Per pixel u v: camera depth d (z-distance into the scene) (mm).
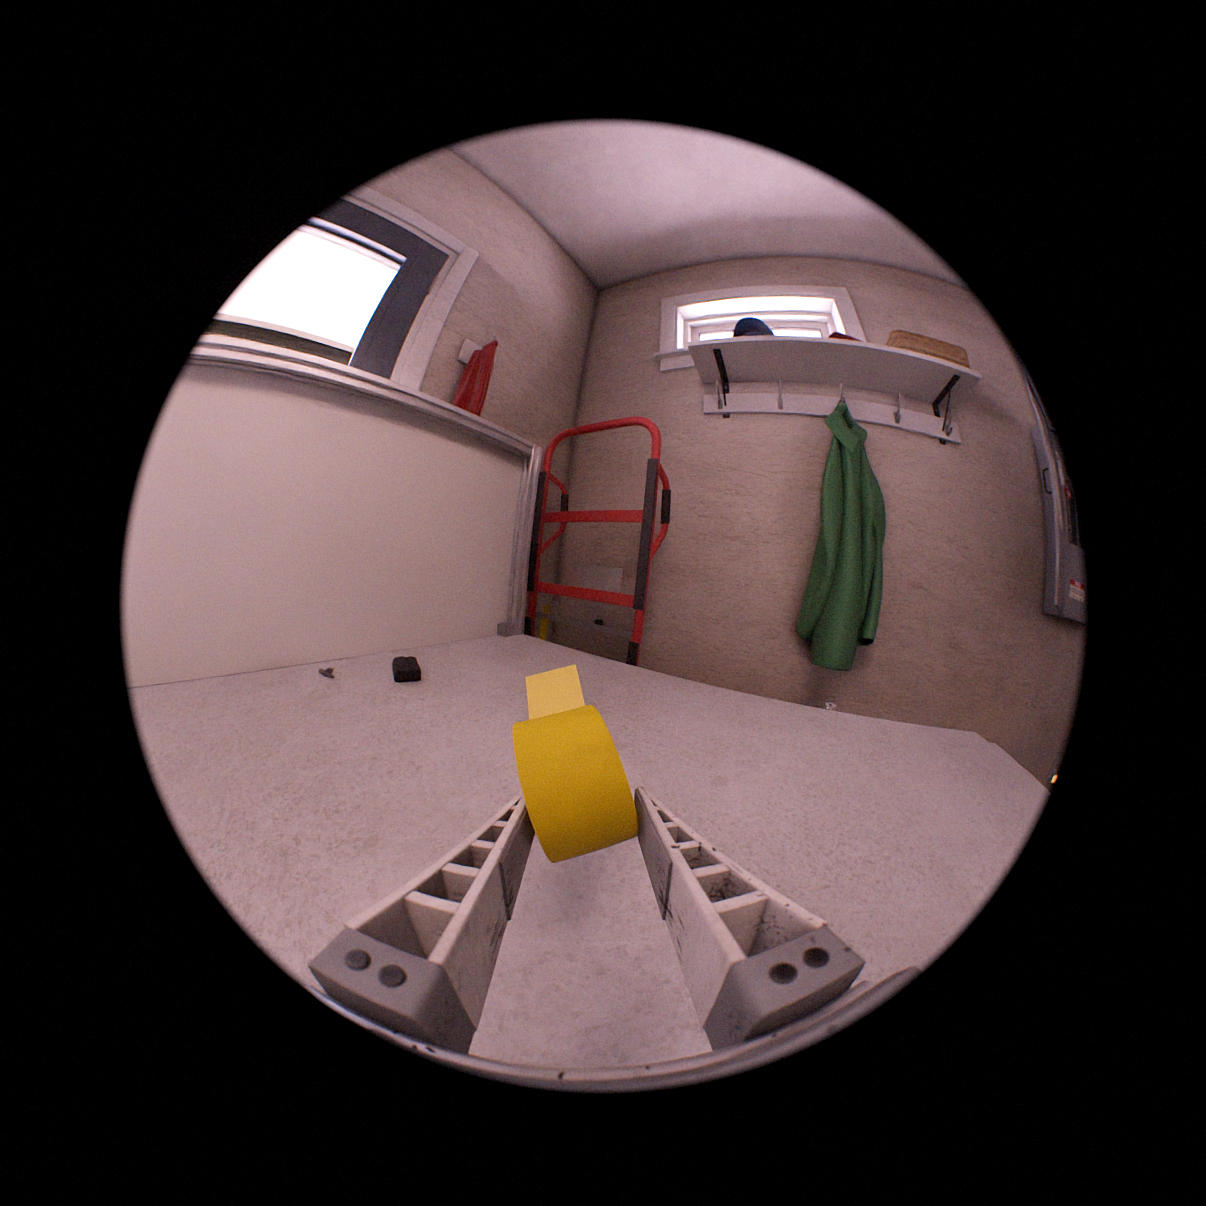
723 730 395
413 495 532
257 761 134
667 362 978
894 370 443
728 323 934
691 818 221
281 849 78
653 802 96
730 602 968
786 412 777
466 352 659
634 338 1050
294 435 272
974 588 471
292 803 122
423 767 239
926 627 595
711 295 815
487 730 338
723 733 386
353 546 437
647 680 592
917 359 340
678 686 570
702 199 396
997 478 343
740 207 384
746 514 915
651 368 1030
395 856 129
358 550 448
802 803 223
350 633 453
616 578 929
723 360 756
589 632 1274
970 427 374
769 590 895
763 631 913
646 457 1086
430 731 305
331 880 83
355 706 305
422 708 353
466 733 321
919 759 240
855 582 626
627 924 116
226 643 220
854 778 244
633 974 79
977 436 363
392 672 442
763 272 667
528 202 458
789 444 804
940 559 551
